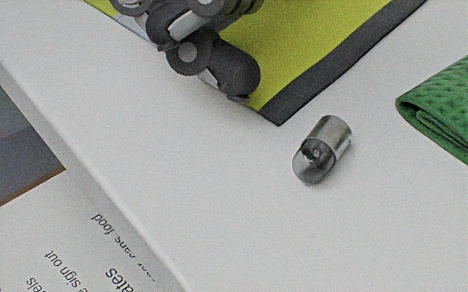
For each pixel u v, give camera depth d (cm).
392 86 37.9
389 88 37.8
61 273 64.7
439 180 33.8
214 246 31.5
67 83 38.2
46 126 37.3
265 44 39.5
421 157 34.7
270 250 31.4
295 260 31.0
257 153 35.0
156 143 35.4
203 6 31.3
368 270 30.7
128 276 64.5
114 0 34.4
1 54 39.8
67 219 68.5
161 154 35.0
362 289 30.1
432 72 38.5
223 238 31.8
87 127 36.1
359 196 33.2
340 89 37.8
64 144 36.0
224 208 32.9
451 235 31.8
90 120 36.5
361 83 38.0
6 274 64.7
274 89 37.4
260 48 39.3
